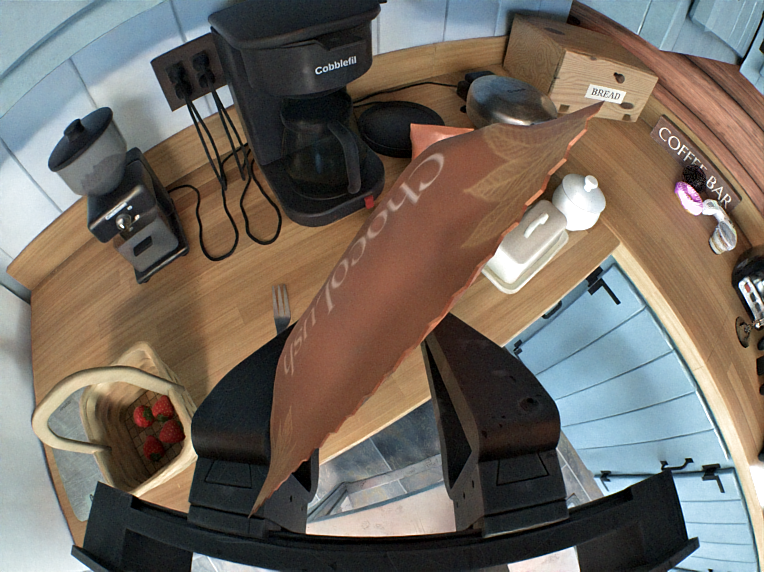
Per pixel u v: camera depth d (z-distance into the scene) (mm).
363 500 1118
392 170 602
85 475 331
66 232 495
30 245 439
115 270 518
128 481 309
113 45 318
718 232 508
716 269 510
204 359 447
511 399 68
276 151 548
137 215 410
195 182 607
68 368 427
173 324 471
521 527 51
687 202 564
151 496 348
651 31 112
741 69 247
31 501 245
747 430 336
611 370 735
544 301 483
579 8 701
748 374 391
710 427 436
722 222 494
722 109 473
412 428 1245
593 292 695
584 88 627
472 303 484
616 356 699
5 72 92
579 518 52
